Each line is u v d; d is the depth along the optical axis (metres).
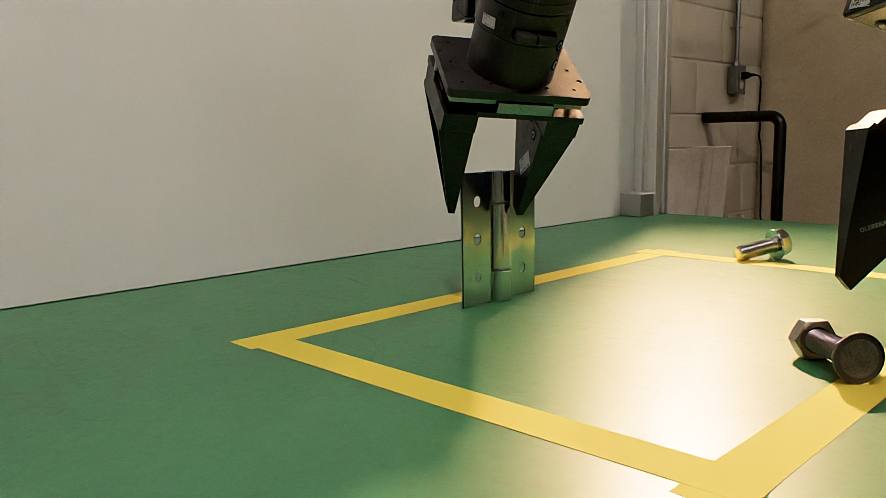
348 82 0.827
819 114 3.188
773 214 2.849
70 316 0.583
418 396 0.392
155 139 0.684
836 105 3.137
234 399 0.393
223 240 0.740
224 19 0.720
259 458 0.320
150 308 0.607
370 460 0.316
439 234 0.944
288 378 0.426
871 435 0.333
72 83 0.631
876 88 3.026
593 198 1.167
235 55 0.731
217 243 0.736
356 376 0.426
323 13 0.796
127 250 0.676
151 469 0.311
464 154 0.552
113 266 0.669
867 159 0.454
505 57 0.508
